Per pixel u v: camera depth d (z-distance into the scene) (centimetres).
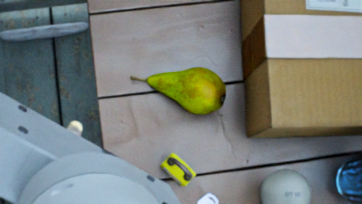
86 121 124.1
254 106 69.3
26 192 28.2
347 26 64.2
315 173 74.6
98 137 123.8
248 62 71.6
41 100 123.7
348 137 75.8
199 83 68.9
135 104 73.6
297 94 62.6
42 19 126.5
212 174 73.3
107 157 29.3
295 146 74.9
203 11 76.5
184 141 73.5
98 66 73.9
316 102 62.6
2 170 30.1
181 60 75.1
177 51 75.3
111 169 27.7
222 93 69.9
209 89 68.9
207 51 75.7
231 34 76.3
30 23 126.1
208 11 76.5
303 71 63.1
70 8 127.5
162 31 75.5
